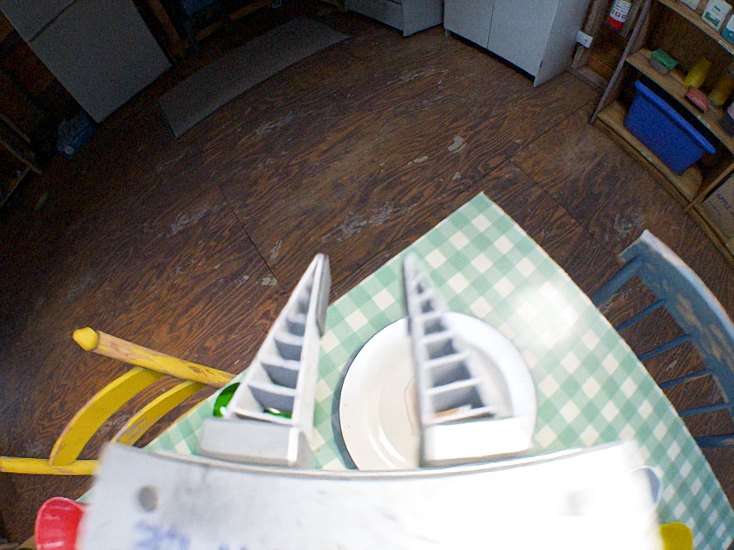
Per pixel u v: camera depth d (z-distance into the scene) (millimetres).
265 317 1277
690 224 1203
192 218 1512
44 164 2130
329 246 1359
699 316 308
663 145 1170
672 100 1022
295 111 1706
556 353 409
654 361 1021
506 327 431
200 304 1332
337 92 1729
